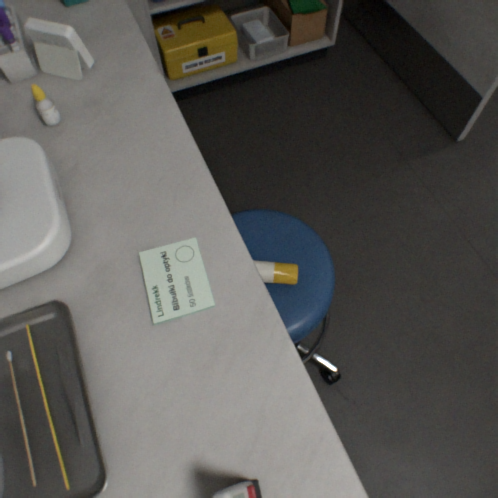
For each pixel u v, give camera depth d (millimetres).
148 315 477
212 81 1884
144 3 1409
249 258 513
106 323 473
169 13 1915
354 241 1549
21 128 616
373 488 1165
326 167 1717
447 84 1697
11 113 631
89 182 568
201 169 580
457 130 1743
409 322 1400
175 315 472
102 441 414
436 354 1349
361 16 2059
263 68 1945
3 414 423
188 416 426
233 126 1825
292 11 1769
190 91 1880
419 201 1636
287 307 880
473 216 1604
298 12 1748
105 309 481
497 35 1394
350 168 1715
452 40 1583
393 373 1320
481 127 1828
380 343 1366
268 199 1640
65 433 415
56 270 504
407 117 1852
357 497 391
